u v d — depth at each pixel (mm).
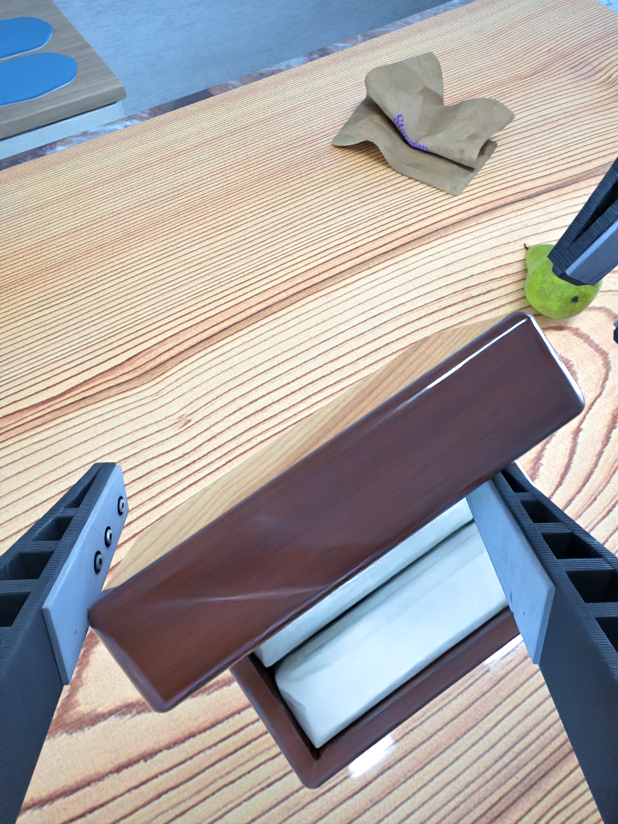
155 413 484
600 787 74
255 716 372
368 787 354
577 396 105
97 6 1084
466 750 365
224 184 631
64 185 626
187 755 361
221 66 1295
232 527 98
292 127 684
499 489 107
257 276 564
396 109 658
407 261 577
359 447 100
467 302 551
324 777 147
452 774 358
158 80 1240
